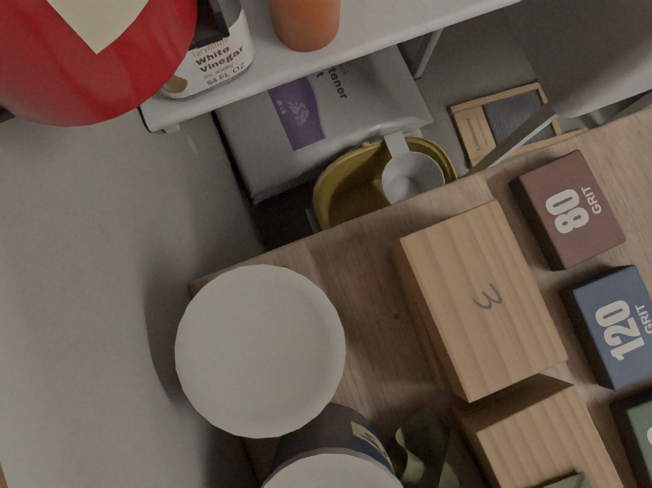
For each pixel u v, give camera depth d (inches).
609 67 23.83
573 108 28.97
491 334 12.41
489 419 12.52
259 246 45.49
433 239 12.73
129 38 5.63
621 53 22.56
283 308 10.10
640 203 15.93
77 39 5.06
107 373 8.46
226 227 29.33
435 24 18.60
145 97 6.78
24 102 5.90
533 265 15.65
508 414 12.27
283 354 9.97
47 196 8.70
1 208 7.13
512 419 12.13
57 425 6.52
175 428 10.46
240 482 13.38
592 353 14.66
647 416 14.03
